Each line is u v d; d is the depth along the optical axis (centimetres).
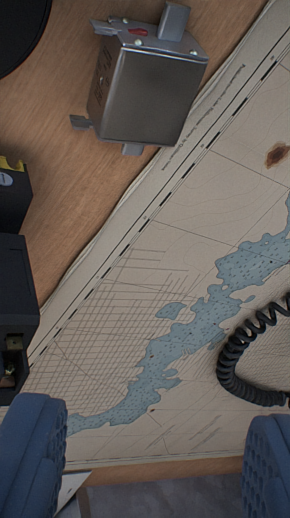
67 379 45.7
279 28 25.8
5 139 25.9
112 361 45.9
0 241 22.6
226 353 49.2
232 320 47.5
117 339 43.4
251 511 10.5
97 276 36.0
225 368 51.0
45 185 29.0
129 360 46.8
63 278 35.1
